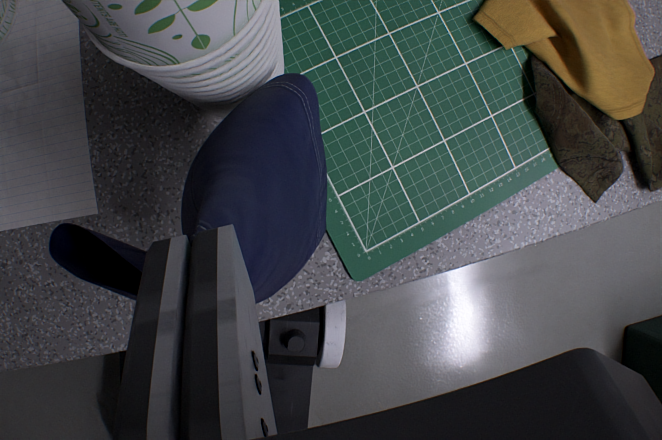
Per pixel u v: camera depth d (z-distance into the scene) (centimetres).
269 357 112.6
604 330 145.8
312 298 42.3
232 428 5.8
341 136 41.6
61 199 39.3
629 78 43.2
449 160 42.8
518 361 142.1
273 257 17.6
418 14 41.9
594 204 45.2
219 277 8.8
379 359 136.6
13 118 38.4
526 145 43.7
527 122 43.6
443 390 139.5
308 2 40.8
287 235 19.9
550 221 44.6
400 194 42.4
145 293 8.6
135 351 7.3
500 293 140.1
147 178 40.2
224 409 6.1
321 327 120.7
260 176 18.5
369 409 137.1
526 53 43.3
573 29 40.5
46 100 38.7
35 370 125.0
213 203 13.9
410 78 42.1
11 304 39.1
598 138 41.7
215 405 6.2
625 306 146.5
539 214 44.5
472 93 42.8
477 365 140.4
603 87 41.4
